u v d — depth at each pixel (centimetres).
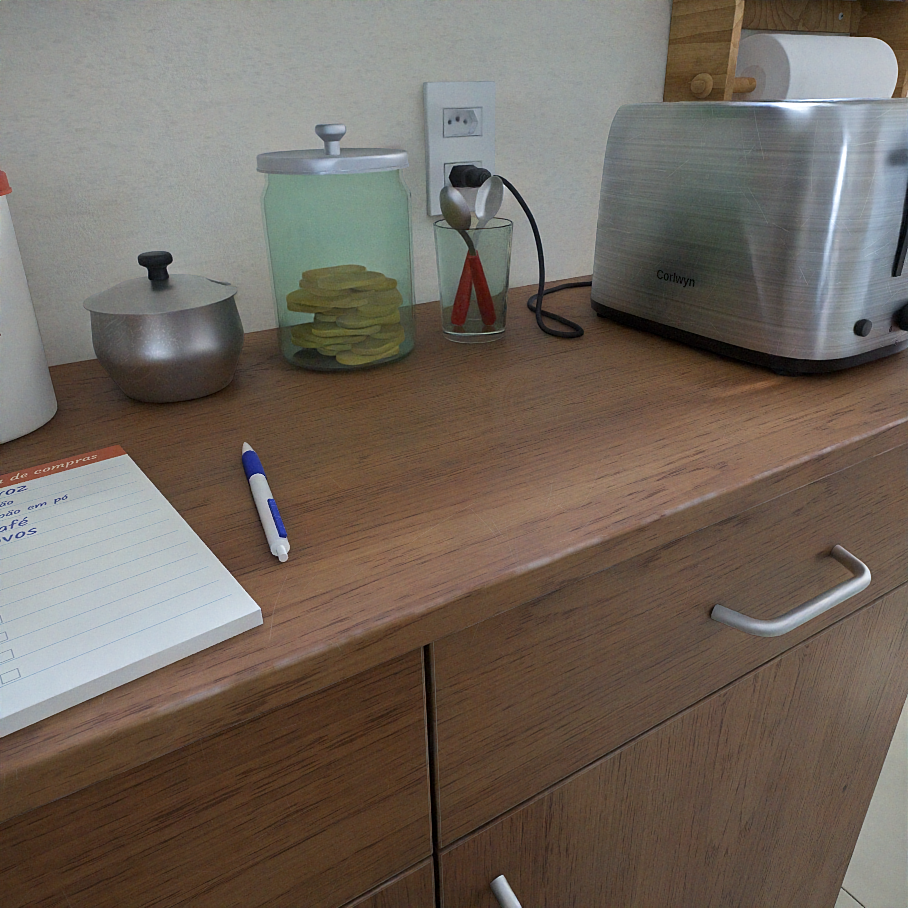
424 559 34.7
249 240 68.0
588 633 40.5
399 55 69.0
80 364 62.1
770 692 56.0
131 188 61.4
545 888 48.7
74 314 62.7
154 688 27.3
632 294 65.9
